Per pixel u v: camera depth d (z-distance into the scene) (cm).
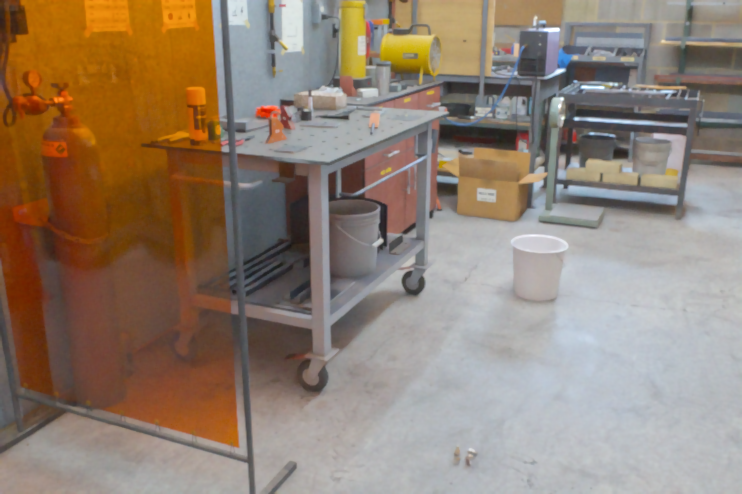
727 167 650.5
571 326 332.7
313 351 269.5
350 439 246.8
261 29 360.9
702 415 261.8
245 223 371.0
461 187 498.0
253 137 276.7
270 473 229.0
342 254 303.6
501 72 529.2
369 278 305.4
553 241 370.8
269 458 236.4
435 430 252.1
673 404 268.8
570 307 353.3
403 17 516.4
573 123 506.2
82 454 238.2
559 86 722.4
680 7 659.8
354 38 406.5
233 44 341.4
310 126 301.3
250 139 272.8
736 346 314.0
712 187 580.8
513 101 724.1
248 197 370.4
